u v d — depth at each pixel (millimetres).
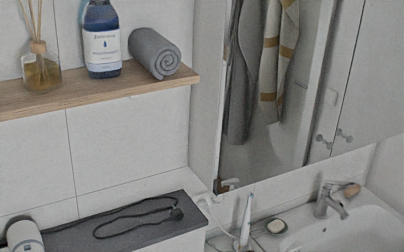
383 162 1731
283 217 1611
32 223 1062
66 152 1069
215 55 1005
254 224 1574
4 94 851
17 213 1083
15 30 873
